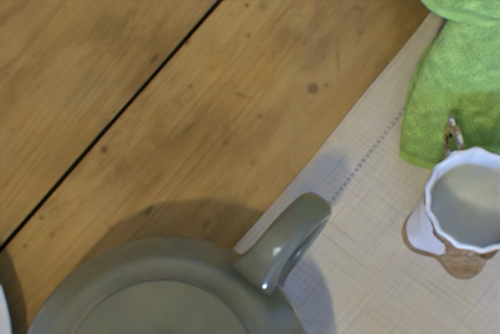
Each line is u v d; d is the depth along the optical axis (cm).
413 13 68.0
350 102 66.3
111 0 68.4
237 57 67.2
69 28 67.9
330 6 68.2
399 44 67.4
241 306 53.3
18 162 65.4
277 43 67.5
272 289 54.6
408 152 64.2
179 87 66.7
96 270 54.8
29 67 67.2
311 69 66.9
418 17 67.9
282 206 64.3
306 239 59.8
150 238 56.6
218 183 64.9
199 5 68.3
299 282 63.0
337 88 66.6
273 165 65.2
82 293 53.7
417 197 64.5
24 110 66.3
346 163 65.1
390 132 65.6
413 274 63.1
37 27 67.9
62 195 64.7
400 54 67.1
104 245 63.8
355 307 62.6
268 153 65.4
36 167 65.3
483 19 52.2
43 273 63.4
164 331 51.8
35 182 65.0
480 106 60.6
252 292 54.0
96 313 52.5
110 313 52.4
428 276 63.1
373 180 64.8
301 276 63.1
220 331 52.0
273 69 67.0
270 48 67.4
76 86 66.8
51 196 64.8
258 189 64.7
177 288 52.8
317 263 63.3
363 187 64.6
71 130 65.9
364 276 63.1
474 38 55.1
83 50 67.5
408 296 62.7
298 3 68.2
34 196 64.8
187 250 55.2
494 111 61.0
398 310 62.5
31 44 67.6
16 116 66.2
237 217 64.2
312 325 62.3
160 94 66.5
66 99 66.5
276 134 65.7
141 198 64.6
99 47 67.5
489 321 62.3
